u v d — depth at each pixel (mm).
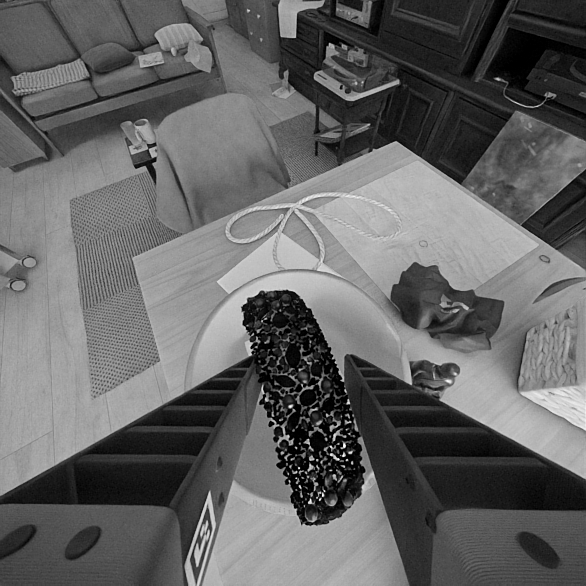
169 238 1605
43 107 1884
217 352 371
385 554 317
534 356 406
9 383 1188
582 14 899
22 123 1986
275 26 2724
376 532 328
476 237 566
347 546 322
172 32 2087
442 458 55
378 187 668
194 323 494
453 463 54
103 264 1524
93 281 1462
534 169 1127
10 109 1921
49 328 1327
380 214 617
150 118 2442
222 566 319
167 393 1128
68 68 2045
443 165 1552
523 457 55
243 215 642
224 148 963
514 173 1197
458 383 414
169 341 478
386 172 700
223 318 371
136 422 70
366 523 333
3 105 1855
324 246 577
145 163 1403
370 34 1651
